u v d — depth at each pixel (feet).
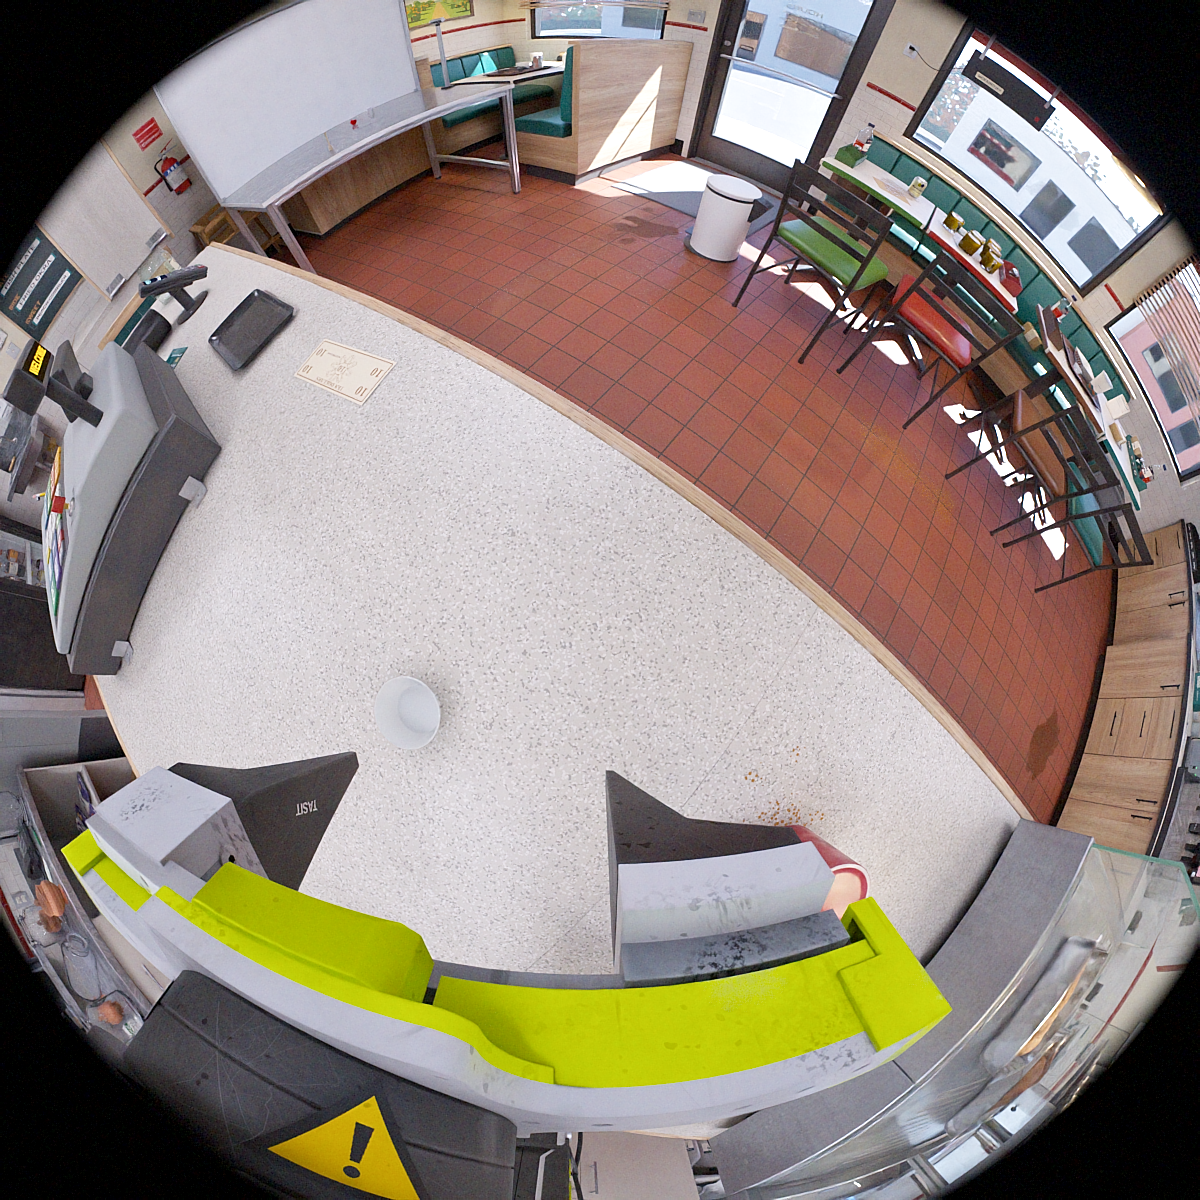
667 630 1.173
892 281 4.918
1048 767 4.144
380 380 1.244
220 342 1.256
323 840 1.010
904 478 4.622
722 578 1.203
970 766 1.156
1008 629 4.430
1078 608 4.661
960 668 4.283
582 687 1.138
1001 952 0.642
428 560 1.165
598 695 1.137
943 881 1.077
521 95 4.409
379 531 1.170
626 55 2.439
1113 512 2.350
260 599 1.113
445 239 4.912
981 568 4.530
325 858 0.999
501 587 1.166
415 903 1.002
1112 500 4.014
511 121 3.461
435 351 1.276
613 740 1.121
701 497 1.237
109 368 0.613
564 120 3.728
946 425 4.874
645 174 5.473
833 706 1.166
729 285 4.955
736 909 0.172
